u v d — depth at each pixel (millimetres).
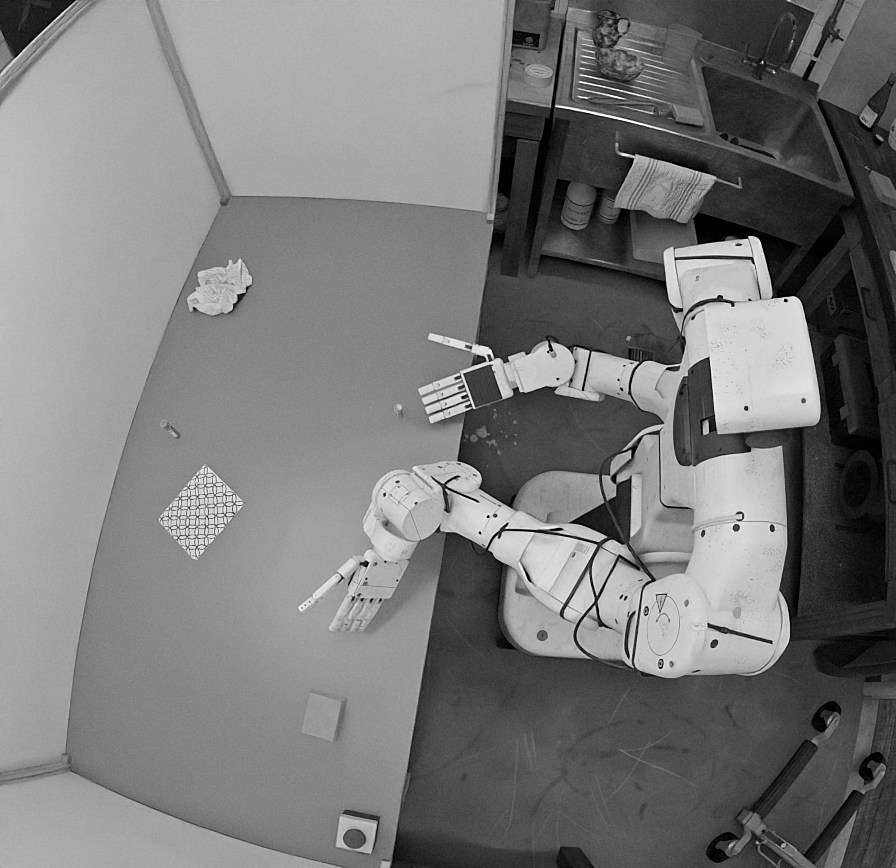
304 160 1286
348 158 1270
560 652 1416
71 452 972
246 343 1261
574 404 2070
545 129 2170
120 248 1018
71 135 755
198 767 936
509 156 2366
